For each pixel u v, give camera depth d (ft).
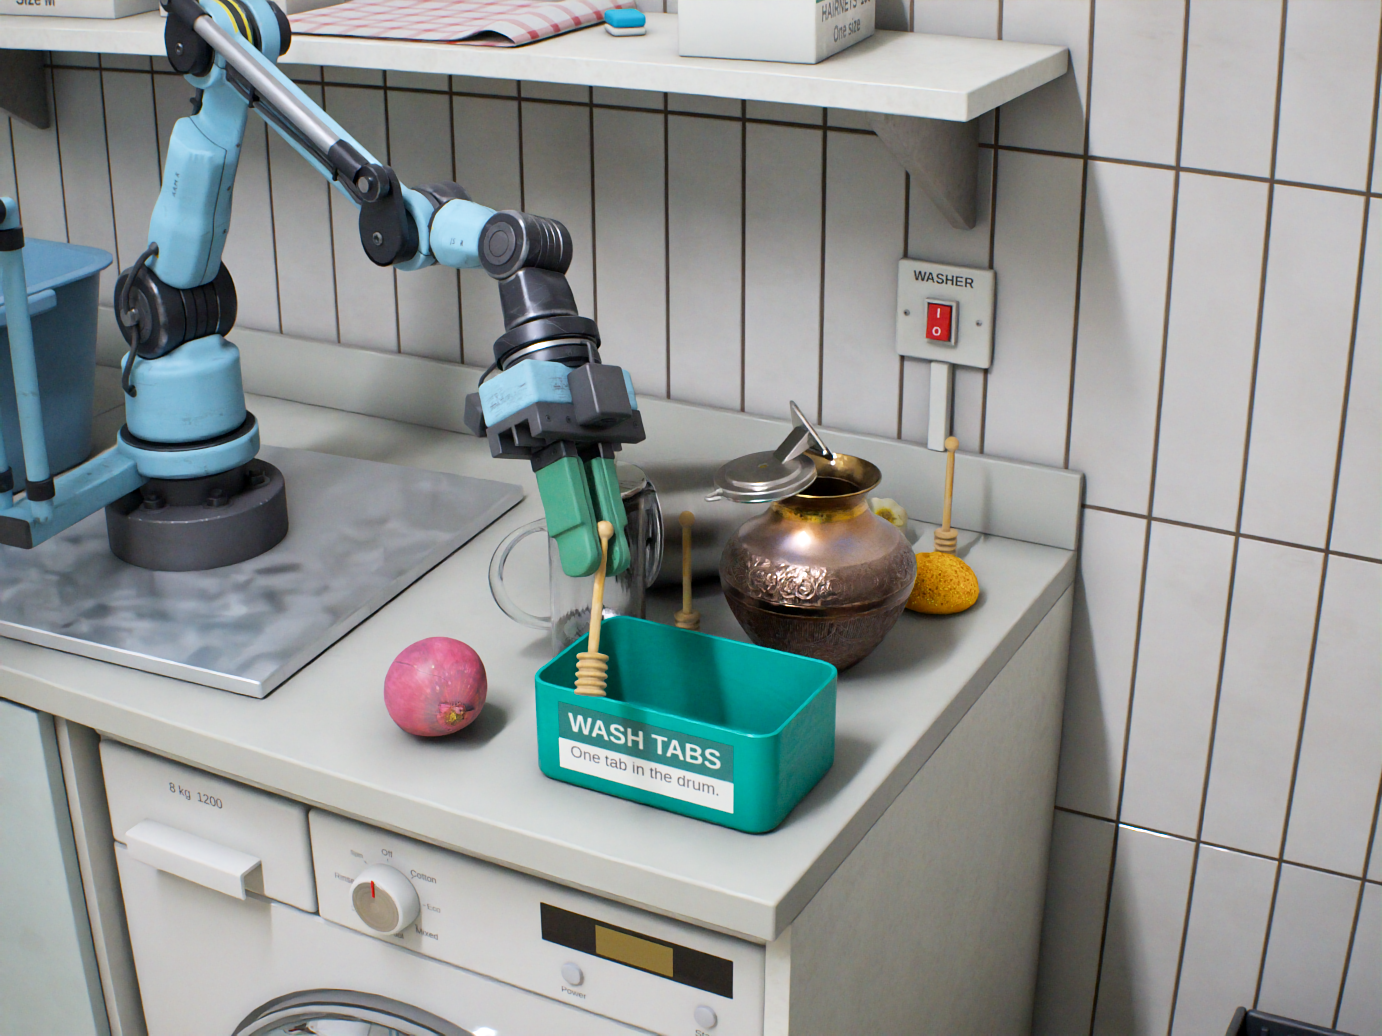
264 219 6.482
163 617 4.954
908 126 4.687
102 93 6.652
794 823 4.119
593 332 4.084
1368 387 4.879
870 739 4.451
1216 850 5.572
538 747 4.290
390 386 6.408
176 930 5.092
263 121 6.338
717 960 4.157
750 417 5.782
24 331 4.635
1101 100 4.963
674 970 4.229
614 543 4.024
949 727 4.655
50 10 5.815
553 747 4.248
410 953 4.659
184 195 4.872
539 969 4.437
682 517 4.762
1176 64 4.830
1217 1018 5.769
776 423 5.743
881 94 4.419
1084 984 5.965
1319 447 5.002
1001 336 5.343
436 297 6.244
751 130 5.490
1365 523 5.010
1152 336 5.127
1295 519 5.105
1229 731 5.420
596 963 4.340
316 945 4.820
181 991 5.185
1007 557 5.385
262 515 5.292
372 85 6.076
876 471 4.651
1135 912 5.782
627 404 4.021
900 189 5.334
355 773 4.323
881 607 4.552
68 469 6.079
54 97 6.774
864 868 4.287
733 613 4.705
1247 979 5.670
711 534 5.070
